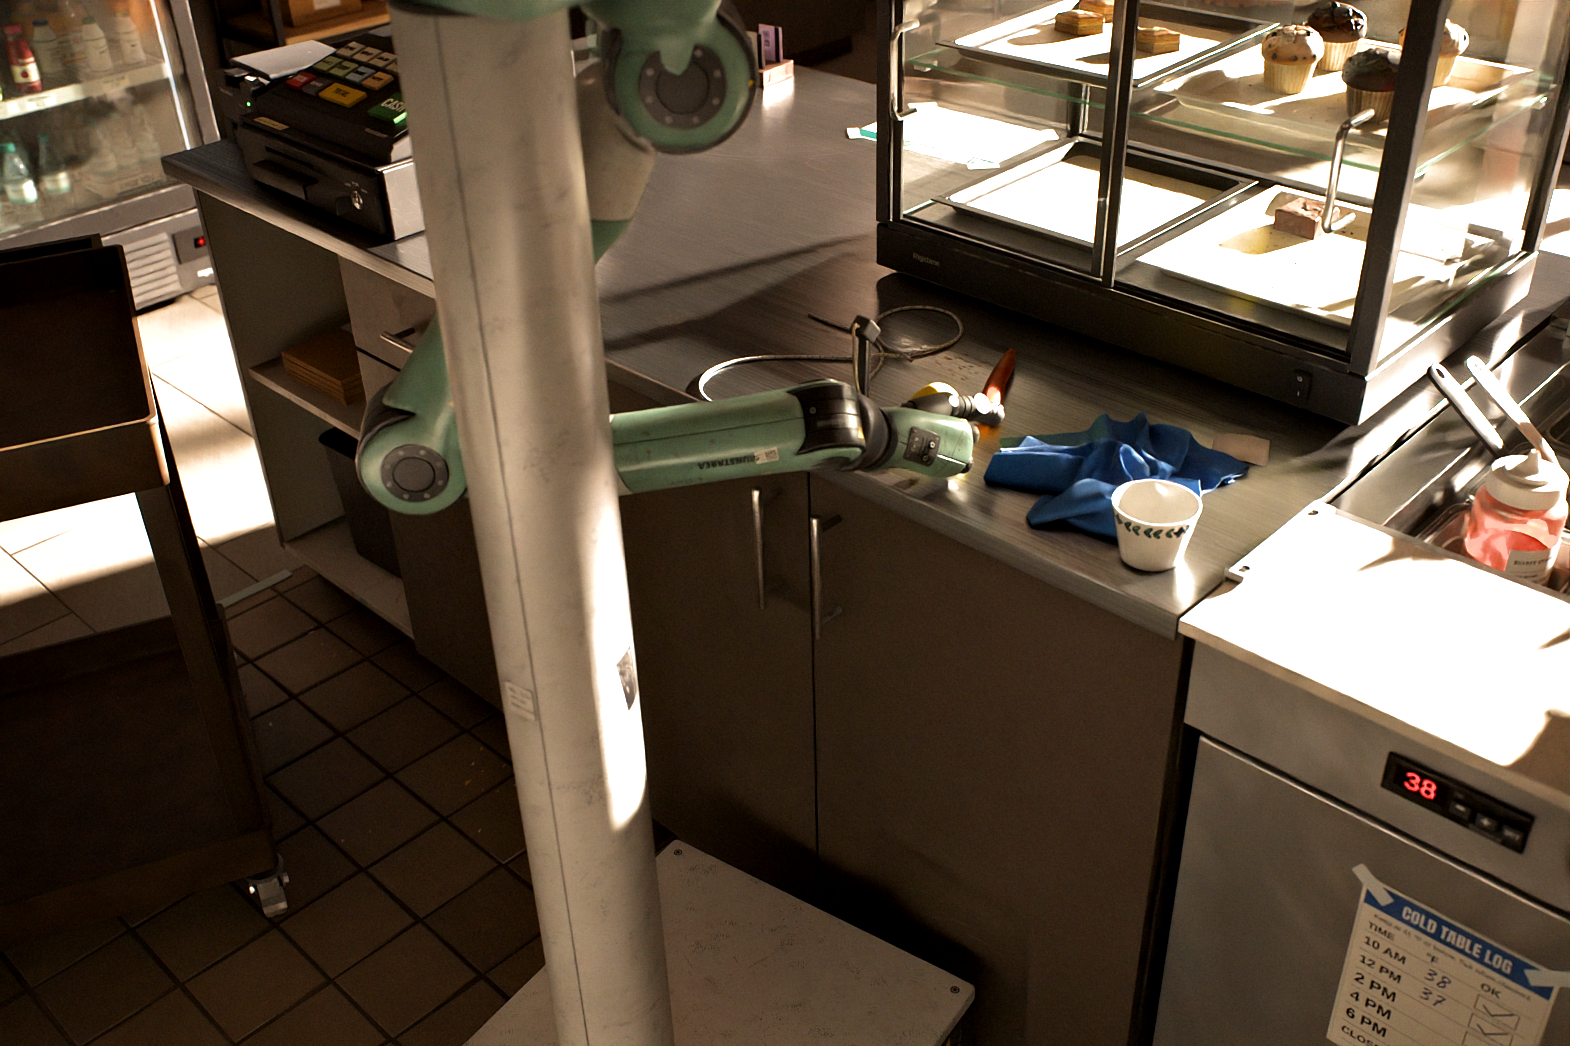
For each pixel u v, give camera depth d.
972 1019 1.866
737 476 1.421
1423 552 1.477
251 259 2.786
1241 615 1.401
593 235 1.256
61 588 3.160
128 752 2.494
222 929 2.361
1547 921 1.302
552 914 1.453
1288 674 1.336
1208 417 1.742
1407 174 1.530
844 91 2.802
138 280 4.177
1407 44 1.498
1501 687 1.304
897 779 1.885
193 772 2.448
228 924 2.369
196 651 2.066
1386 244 1.574
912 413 1.529
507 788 2.608
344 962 2.298
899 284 2.076
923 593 1.705
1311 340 1.705
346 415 2.692
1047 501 1.600
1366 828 1.398
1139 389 1.803
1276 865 1.495
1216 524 1.556
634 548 2.095
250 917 2.380
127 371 2.121
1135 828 1.619
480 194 1.056
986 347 1.908
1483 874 1.333
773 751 2.058
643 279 2.118
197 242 4.260
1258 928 1.548
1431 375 1.684
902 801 1.896
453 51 1.003
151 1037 2.193
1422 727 1.264
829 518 1.768
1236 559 1.502
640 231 2.265
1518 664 1.329
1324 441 1.688
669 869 2.022
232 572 3.189
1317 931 1.493
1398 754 1.339
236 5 4.827
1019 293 1.945
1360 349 1.644
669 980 1.866
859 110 2.707
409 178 2.235
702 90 1.188
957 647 1.702
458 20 0.992
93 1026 2.213
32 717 2.577
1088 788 1.645
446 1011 2.216
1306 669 1.333
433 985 2.256
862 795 1.953
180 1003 2.243
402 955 2.306
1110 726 1.582
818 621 1.794
